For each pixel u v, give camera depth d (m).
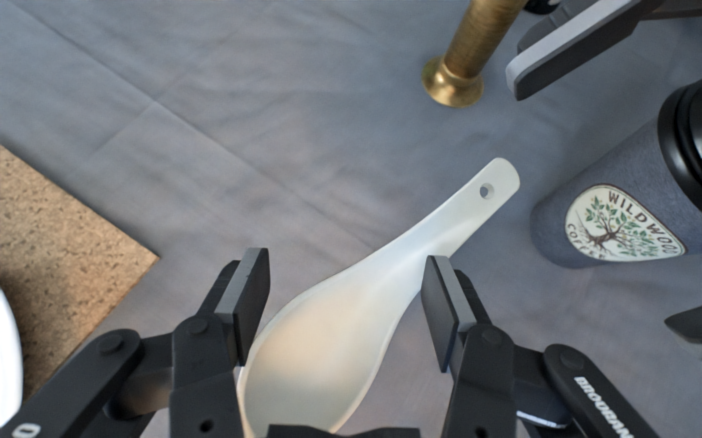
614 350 0.268
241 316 0.097
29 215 0.241
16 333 0.192
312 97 0.312
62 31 0.301
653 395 0.260
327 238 0.268
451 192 0.297
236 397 0.065
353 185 0.287
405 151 0.305
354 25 0.349
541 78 0.108
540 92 0.351
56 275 0.230
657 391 0.261
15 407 0.180
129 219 0.253
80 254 0.237
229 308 0.095
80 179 0.259
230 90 0.303
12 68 0.282
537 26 0.102
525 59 0.100
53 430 0.062
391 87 0.328
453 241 0.141
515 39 0.373
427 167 0.303
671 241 0.187
